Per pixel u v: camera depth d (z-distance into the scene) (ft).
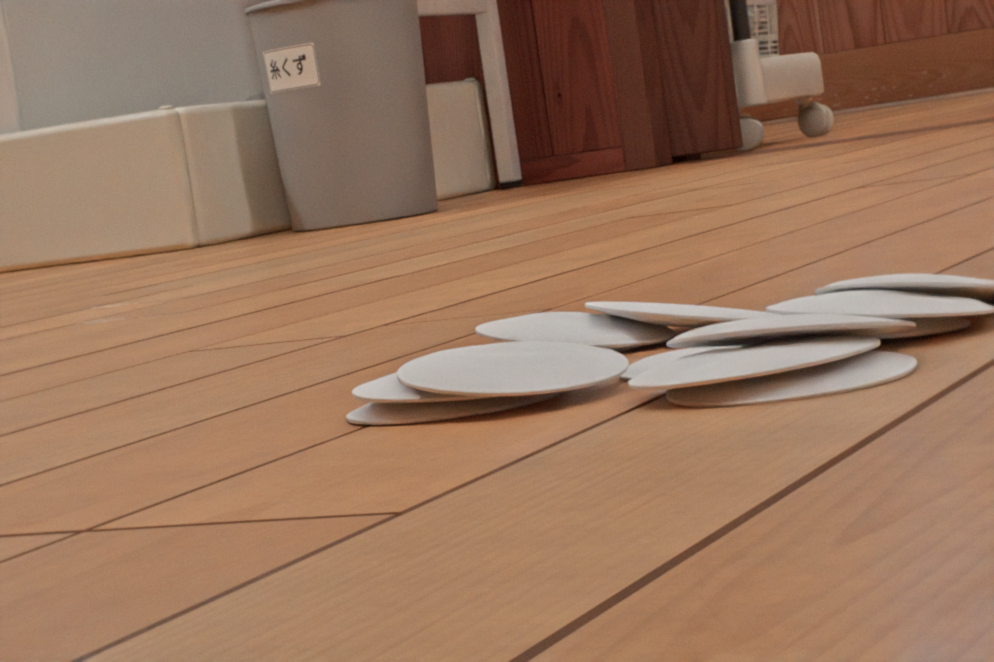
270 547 1.267
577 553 1.116
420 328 2.631
